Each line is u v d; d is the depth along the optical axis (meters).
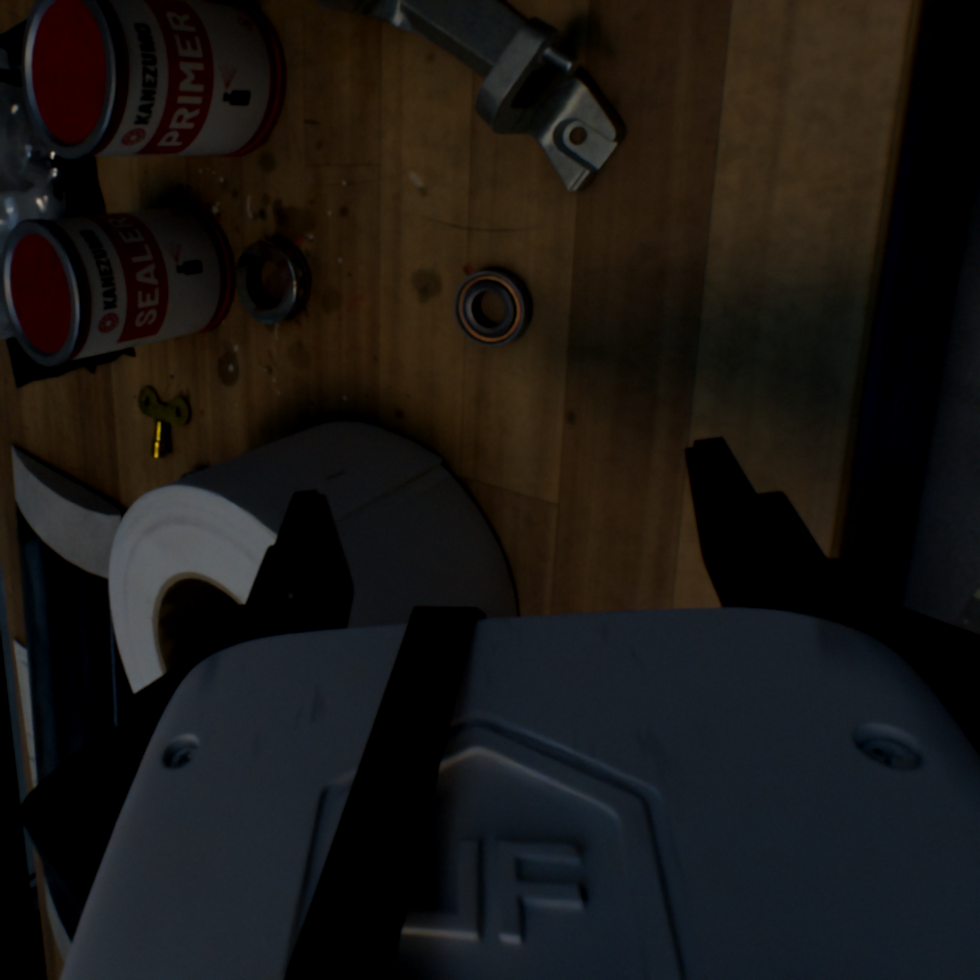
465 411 0.335
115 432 0.536
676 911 0.072
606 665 0.099
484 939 0.075
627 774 0.085
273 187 0.392
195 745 0.112
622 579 0.299
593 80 0.274
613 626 0.105
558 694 0.097
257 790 0.098
